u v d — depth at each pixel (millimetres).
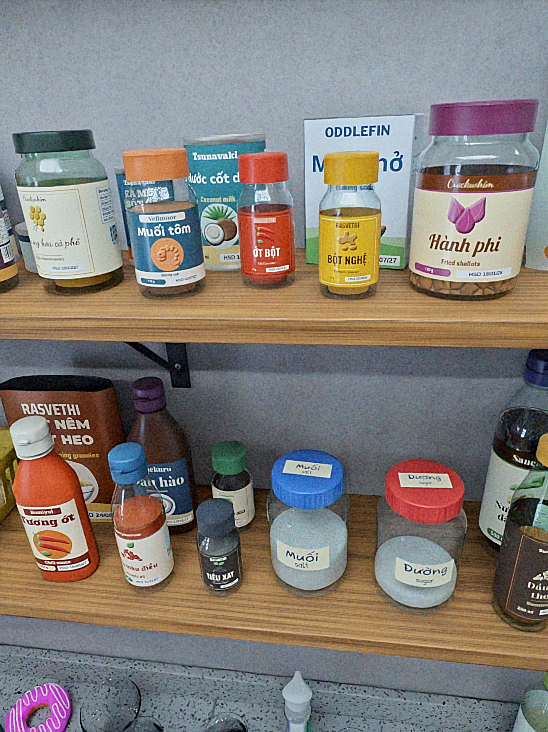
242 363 600
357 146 406
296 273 439
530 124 316
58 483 497
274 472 494
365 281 362
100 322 363
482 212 326
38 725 854
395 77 449
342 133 406
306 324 341
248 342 353
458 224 333
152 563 512
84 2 458
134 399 535
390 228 423
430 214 344
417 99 455
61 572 541
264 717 850
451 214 333
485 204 323
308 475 486
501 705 794
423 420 599
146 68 475
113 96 489
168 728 841
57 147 365
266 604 513
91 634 880
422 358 564
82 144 376
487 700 802
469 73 440
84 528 533
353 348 571
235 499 577
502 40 427
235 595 524
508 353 548
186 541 595
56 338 374
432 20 427
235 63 462
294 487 473
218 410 634
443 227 340
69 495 506
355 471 646
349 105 464
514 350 545
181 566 562
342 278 360
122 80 482
